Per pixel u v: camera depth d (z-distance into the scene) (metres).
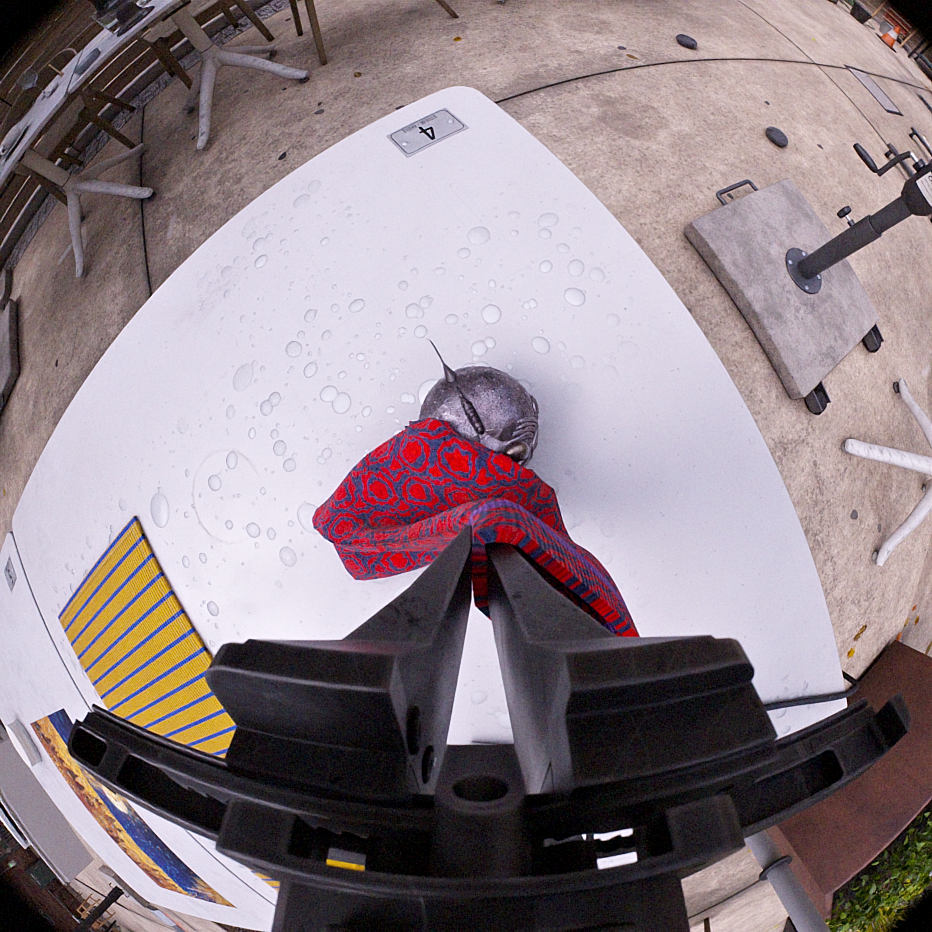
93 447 0.280
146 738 0.051
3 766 0.354
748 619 0.248
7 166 0.328
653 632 0.252
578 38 0.943
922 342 0.878
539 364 0.254
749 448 0.246
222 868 0.289
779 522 0.245
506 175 0.252
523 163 0.251
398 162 0.257
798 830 0.584
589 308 0.251
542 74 0.959
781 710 0.245
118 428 0.277
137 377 0.274
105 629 0.279
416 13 0.978
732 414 0.246
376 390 0.261
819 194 0.901
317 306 0.262
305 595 0.267
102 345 1.077
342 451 0.263
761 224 0.852
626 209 0.960
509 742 0.260
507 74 0.967
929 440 0.706
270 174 1.022
